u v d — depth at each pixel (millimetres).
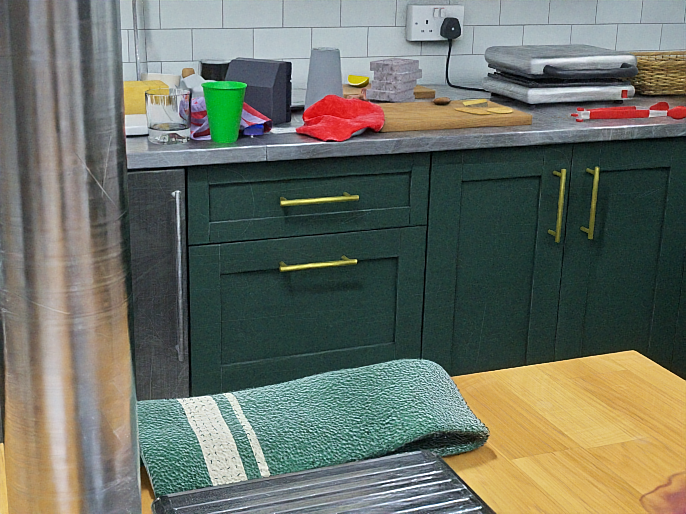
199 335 2024
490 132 2111
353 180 2060
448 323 2232
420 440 752
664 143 2308
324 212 2057
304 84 2604
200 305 2007
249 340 2076
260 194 1996
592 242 2322
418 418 727
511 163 2176
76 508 512
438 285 2195
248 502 632
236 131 1944
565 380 881
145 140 1947
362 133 2066
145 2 2404
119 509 526
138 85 2081
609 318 2403
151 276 1940
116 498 523
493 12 2741
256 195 1993
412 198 2112
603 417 816
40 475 506
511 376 886
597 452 761
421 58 2702
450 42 2666
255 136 2010
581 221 2285
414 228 2134
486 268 2237
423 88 2548
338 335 2149
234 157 1915
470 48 2747
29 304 480
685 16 2970
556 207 2250
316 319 2119
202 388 2059
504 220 2219
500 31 2765
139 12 2405
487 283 2249
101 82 464
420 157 2092
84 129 463
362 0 2597
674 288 2440
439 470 675
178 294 1930
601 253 2341
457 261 2205
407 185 2108
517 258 2260
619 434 789
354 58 2634
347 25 2602
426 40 2658
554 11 2808
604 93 2456
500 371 896
